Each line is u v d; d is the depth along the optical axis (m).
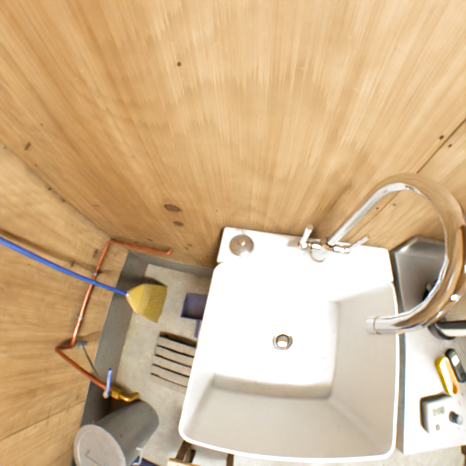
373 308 0.407
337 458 0.163
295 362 0.523
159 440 0.651
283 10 0.083
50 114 0.204
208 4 0.087
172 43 0.124
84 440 0.373
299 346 0.553
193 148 0.273
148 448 0.611
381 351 0.311
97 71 0.147
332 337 0.550
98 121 0.229
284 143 0.231
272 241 0.460
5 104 0.165
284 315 0.625
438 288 0.079
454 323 0.178
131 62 0.142
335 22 0.080
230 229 0.489
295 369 0.508
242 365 0.540
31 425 0.276
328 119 0.177
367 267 0.390
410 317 0.101
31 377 0.344
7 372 0.266
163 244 0.784
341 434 0.230
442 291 0.075
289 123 0.200
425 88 0.091
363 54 0.095
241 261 0.439
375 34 0.075
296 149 0.235
